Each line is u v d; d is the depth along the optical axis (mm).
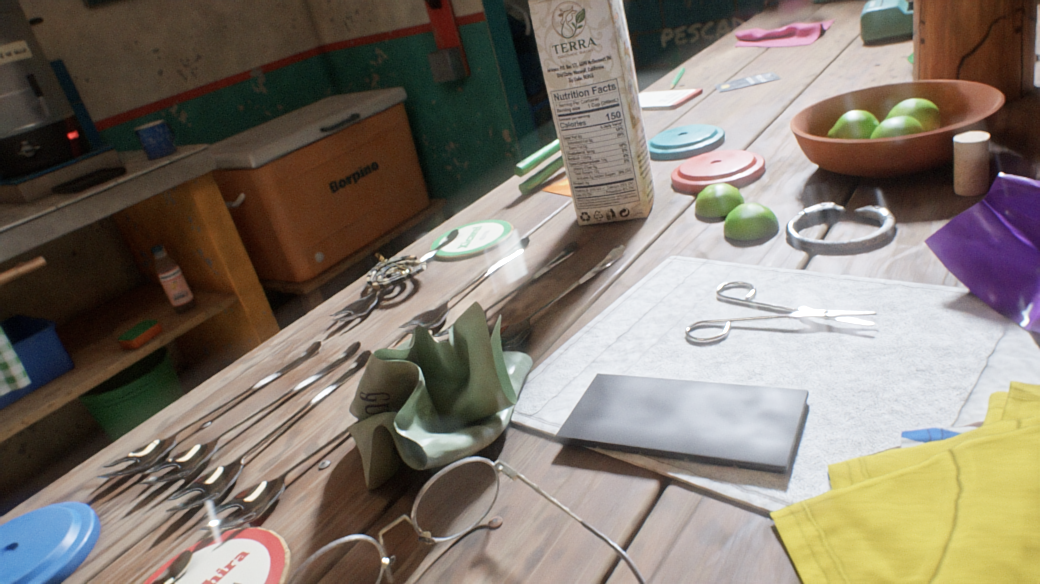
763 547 327
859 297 485
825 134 724
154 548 434
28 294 2209
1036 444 308
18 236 1659
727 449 375
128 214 2305
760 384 428
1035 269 439
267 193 2292
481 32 2516
